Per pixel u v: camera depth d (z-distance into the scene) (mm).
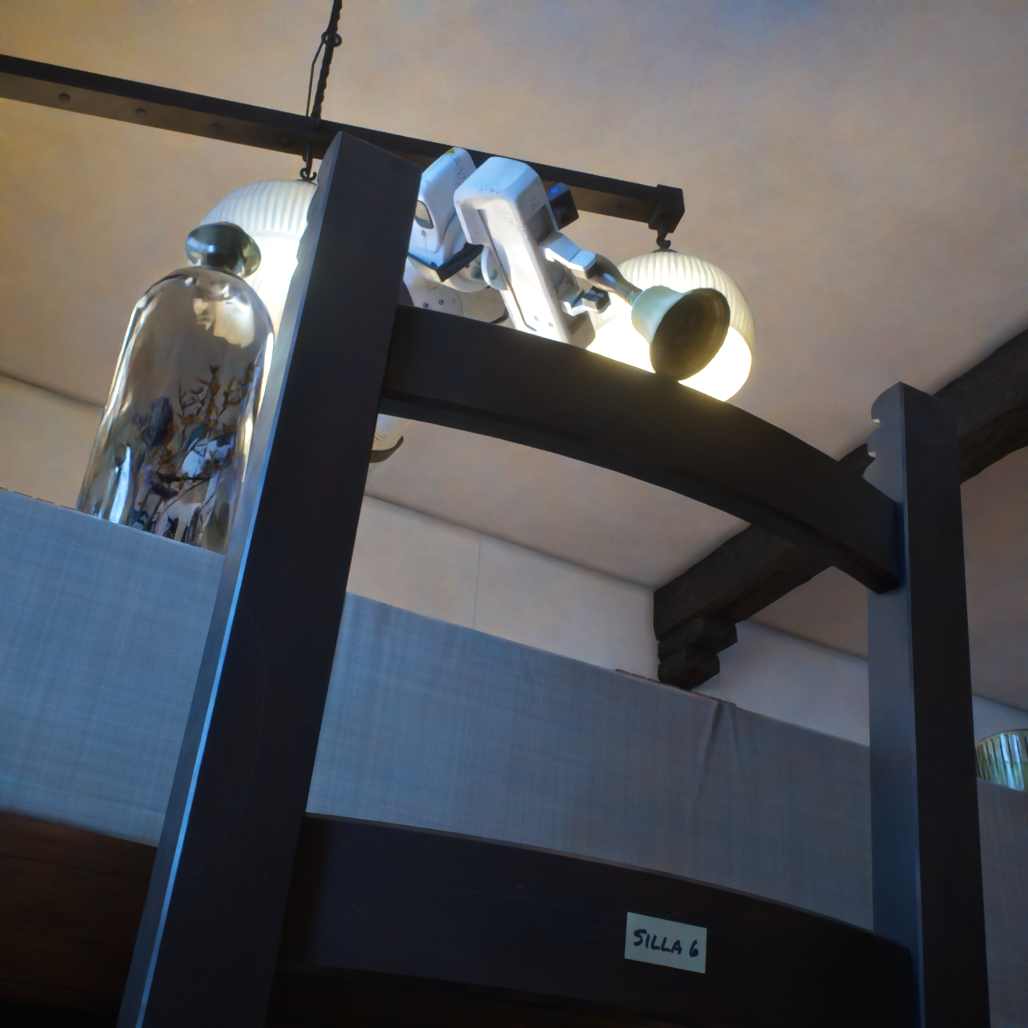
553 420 640
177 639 621
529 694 710
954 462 800
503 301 1305
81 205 3040
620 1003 538
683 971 558
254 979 485
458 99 2724
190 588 637
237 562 551
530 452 3816
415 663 683
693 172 2865
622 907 555
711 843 726
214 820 499
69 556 613
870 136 2756
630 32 2563
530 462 3860
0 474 3476
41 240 3147
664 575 4400
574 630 4226
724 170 2855
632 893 559
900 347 3335
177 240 3125
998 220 2944
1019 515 3980
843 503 730
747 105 2702
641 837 704
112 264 3208
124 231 3107
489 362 641
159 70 2696
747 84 2656
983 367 3329
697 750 752
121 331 3428
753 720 783
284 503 562
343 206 637
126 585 621
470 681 695
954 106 2679
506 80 2676
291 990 1364
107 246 3154
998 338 3287
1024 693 5057
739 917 583
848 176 2853
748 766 766
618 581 4422
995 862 834
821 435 3676
